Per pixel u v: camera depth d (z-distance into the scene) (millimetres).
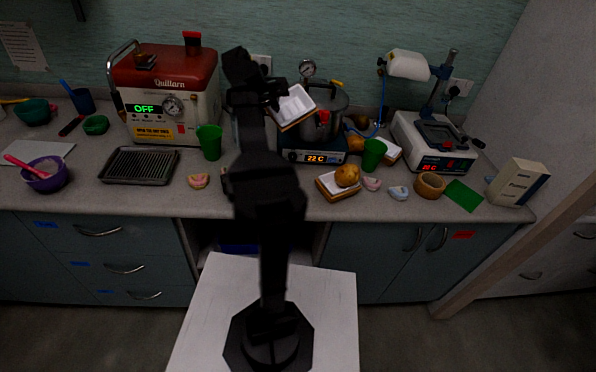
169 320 1317
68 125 925
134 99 797
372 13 968
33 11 857
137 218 778
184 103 821
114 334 1229
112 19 908
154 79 758
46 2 844
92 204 717
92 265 946
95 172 802
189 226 925
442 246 1025
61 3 853
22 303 1247
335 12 958
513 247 1007
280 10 941
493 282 1181
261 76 459
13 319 1188
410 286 1270
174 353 567
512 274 1285
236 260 752
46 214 739
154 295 1111
